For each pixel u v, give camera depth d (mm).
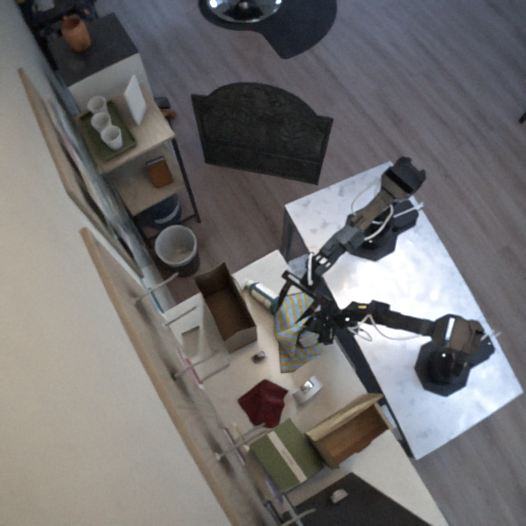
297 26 3100
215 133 2395
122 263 1209
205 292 1528
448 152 2765
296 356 1504
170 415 707
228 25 3107
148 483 415
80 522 247
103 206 1134
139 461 431
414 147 2773
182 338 1546
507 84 2963
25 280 397
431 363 1428
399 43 3067
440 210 2633
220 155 2609
